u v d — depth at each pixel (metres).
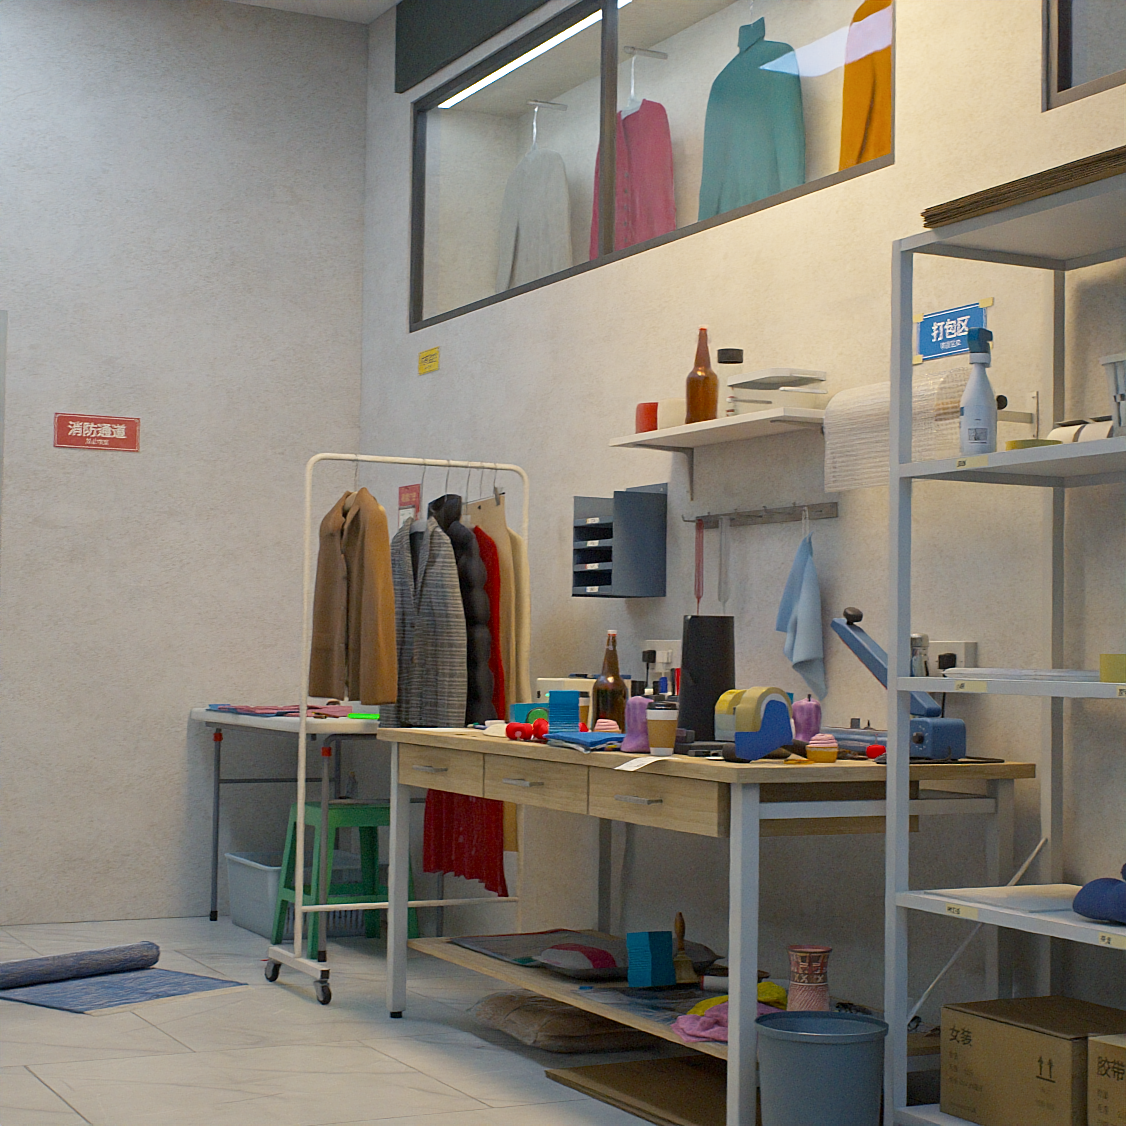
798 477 4.887
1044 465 3.765
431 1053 4.816
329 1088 4.414
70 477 7.045
